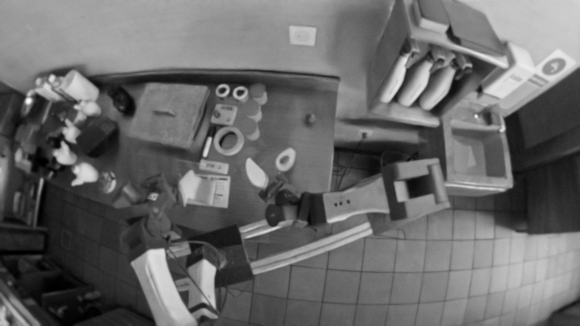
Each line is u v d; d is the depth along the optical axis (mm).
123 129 884
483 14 386
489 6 379
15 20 383
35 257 1237
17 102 1075
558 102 1196
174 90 830
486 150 900
